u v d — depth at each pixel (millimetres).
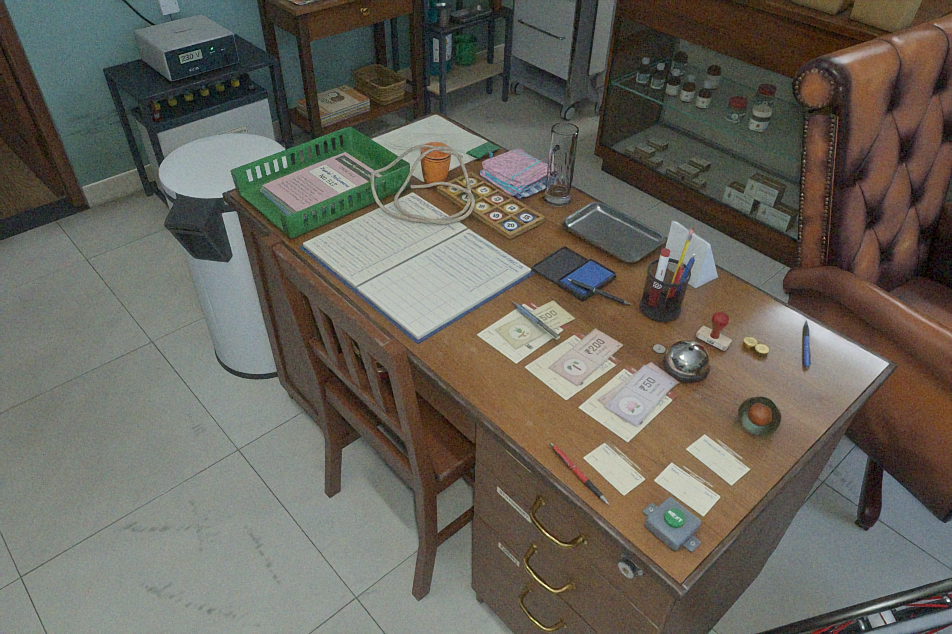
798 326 1391
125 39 2737
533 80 3730
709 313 1415
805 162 1595
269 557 1829
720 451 1161
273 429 2138
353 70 3517
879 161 1622
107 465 2030
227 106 2829
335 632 1689
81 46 2647
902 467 1615
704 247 1407
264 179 1735
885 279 1859
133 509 1926
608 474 1124
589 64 3364
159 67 2614
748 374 1293
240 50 2842
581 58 3454
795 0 2300
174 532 1877
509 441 1170
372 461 2056
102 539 1858
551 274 1493
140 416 2164
